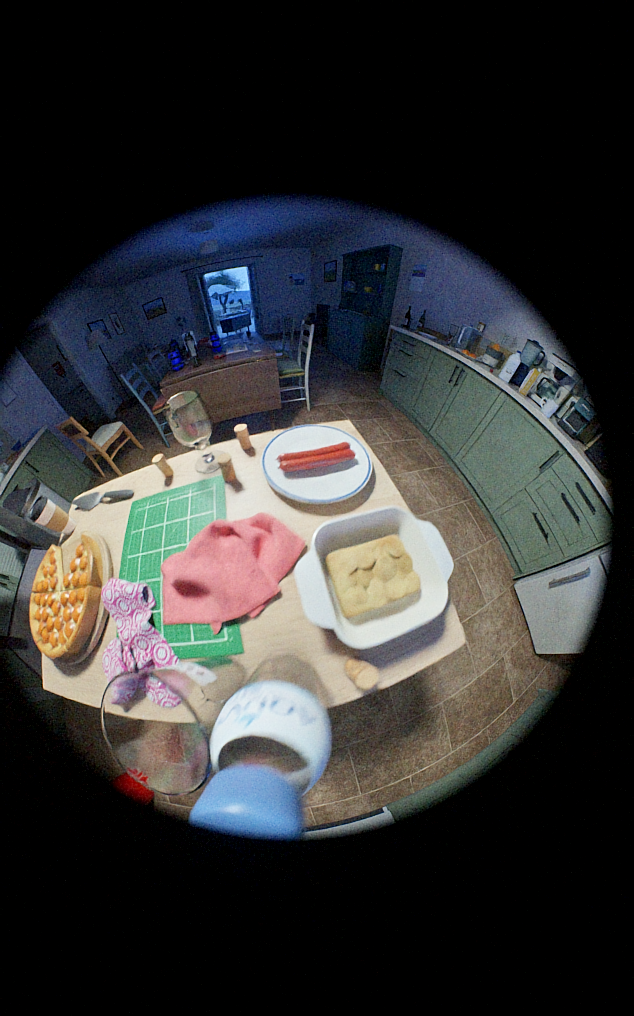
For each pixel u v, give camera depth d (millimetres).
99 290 1347
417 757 483
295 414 1911
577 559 426
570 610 400
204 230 968
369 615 211
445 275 774
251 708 61
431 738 530
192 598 233
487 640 754
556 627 469
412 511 1259
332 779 486
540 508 670
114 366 2223
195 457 378
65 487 1217
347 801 389
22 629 323
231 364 1096
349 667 171
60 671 156
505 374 665
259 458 360
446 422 1318
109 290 1582
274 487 297
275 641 208
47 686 133
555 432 454
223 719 59
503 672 616
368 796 391
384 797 369
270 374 1203
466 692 627
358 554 223
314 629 213
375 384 2303
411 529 225
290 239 1731
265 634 213
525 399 571
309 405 1866
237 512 302
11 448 756
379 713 673
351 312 2191
